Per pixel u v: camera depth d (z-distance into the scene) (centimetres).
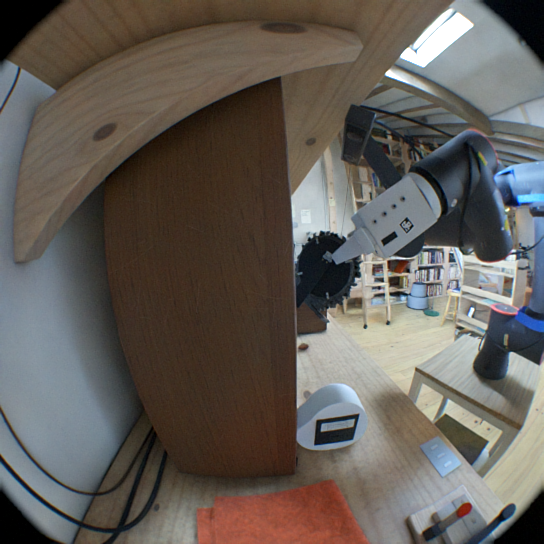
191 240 13.9
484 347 41.4
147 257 13.9
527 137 61.3
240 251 14.3
